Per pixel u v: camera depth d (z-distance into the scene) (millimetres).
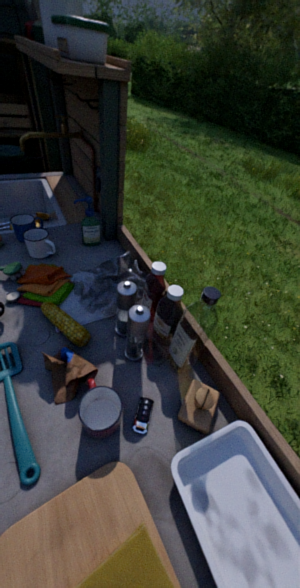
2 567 339
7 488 411
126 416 513
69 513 384
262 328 2325
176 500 425
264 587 365
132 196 4047
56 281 736
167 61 11443
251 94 8518
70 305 708
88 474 436
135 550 357
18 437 447
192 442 492
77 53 572
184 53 10939
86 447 465
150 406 524
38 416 493
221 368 547
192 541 392
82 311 698
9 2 1480
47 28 666
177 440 492
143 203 3883
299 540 406
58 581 336
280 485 430
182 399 553
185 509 418
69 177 1364
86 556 355
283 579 373
